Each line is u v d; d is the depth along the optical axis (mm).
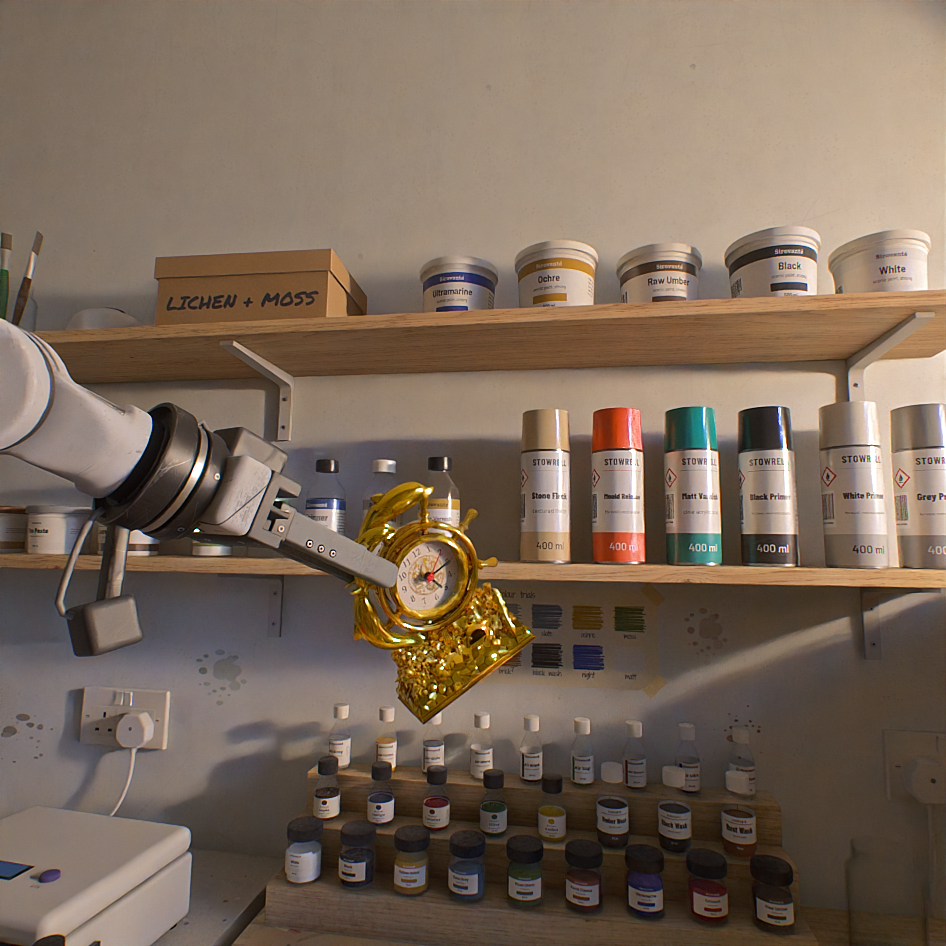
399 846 699
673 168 920
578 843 693
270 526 346
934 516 707
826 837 779
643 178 925
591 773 782
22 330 271
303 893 701
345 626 910
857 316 686
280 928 699
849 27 905
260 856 861
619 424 765
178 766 923
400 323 742
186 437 302
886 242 727
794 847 783
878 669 794
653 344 791
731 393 866
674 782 715
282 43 1055
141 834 701
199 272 816
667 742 822
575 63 966
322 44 1043
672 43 945
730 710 815
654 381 885
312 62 1041
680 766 765
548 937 655
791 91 907
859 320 698
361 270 978
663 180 920
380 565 412
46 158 1103
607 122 945
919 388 828
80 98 1108
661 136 929
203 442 316
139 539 859
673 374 882
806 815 785
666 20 951
